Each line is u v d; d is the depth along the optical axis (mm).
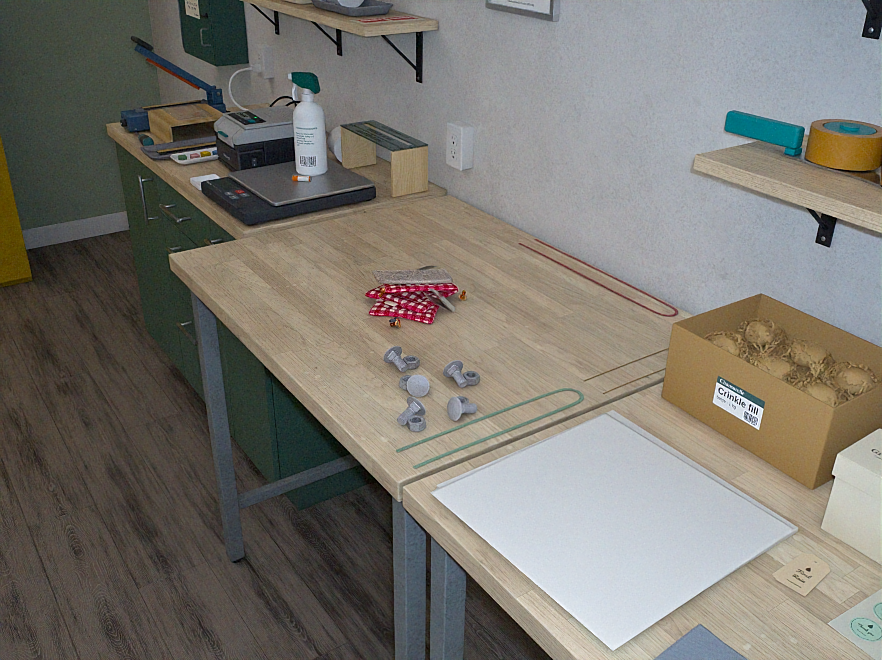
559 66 1908
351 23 2172
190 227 2527
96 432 2913
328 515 2557
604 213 1910
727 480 1264
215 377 2096
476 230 2132
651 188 1775
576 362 1564
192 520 2527
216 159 2624
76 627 2162
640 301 1791
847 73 1365
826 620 1027
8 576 2313
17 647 2102
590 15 1792
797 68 1435
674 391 1434
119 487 2656
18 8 3865
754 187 1255
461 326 1681
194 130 2912
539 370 1537
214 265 1923
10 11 3852
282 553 2411
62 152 4219
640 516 1178
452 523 1173
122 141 2847
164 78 4247
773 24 1450
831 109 1403
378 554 2414
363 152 2564
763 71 1490
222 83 3617
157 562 2371
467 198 2336
